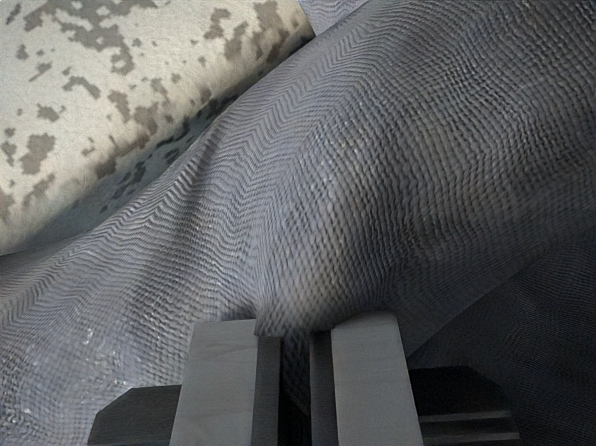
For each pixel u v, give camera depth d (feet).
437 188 0.398
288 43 1.093
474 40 0.410
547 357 0.609
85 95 1.058
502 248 0.422
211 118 1.093
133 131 1.053
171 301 0.437
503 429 0.354
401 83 0.406
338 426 0.326
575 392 0.584
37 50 1.074
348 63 0.430
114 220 0.521
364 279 0.393
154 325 0.437
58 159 1.040
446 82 0.403
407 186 0.395
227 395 0.349
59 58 1.070
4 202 1.029
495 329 0.624
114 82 1.061
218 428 0.330
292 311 0.388
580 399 0.579
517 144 0.404
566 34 0.408
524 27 0.409
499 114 0.402
